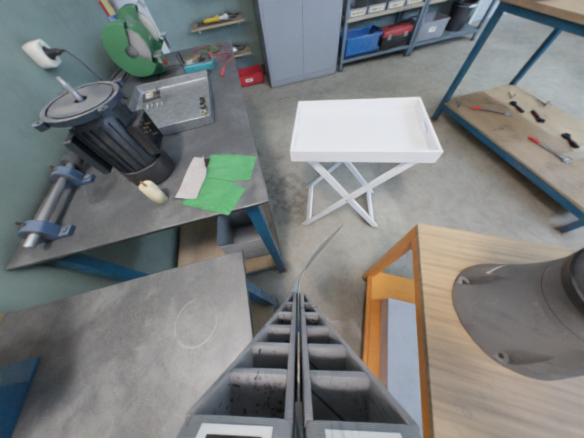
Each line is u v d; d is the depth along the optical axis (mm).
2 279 465
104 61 1018
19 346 414
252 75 2470
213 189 536
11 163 538
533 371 362
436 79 2203
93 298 452
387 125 889
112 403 348
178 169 597
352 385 61
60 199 580
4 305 457
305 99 2257
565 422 350
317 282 1184
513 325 352
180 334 395
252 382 62
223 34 2254
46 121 371
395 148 808
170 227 491
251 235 1191
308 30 2078
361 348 994
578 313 267
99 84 438
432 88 2119
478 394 379
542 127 1420
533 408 362
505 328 364
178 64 1029
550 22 1019
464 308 433
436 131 1765
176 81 882
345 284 1162
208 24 2017
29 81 638
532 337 331
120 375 369
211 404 55
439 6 2542
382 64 2506
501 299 372
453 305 460
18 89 601
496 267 430
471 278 465
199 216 496
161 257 1052
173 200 533
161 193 508
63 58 784
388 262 814
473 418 363
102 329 415
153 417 333
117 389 358
